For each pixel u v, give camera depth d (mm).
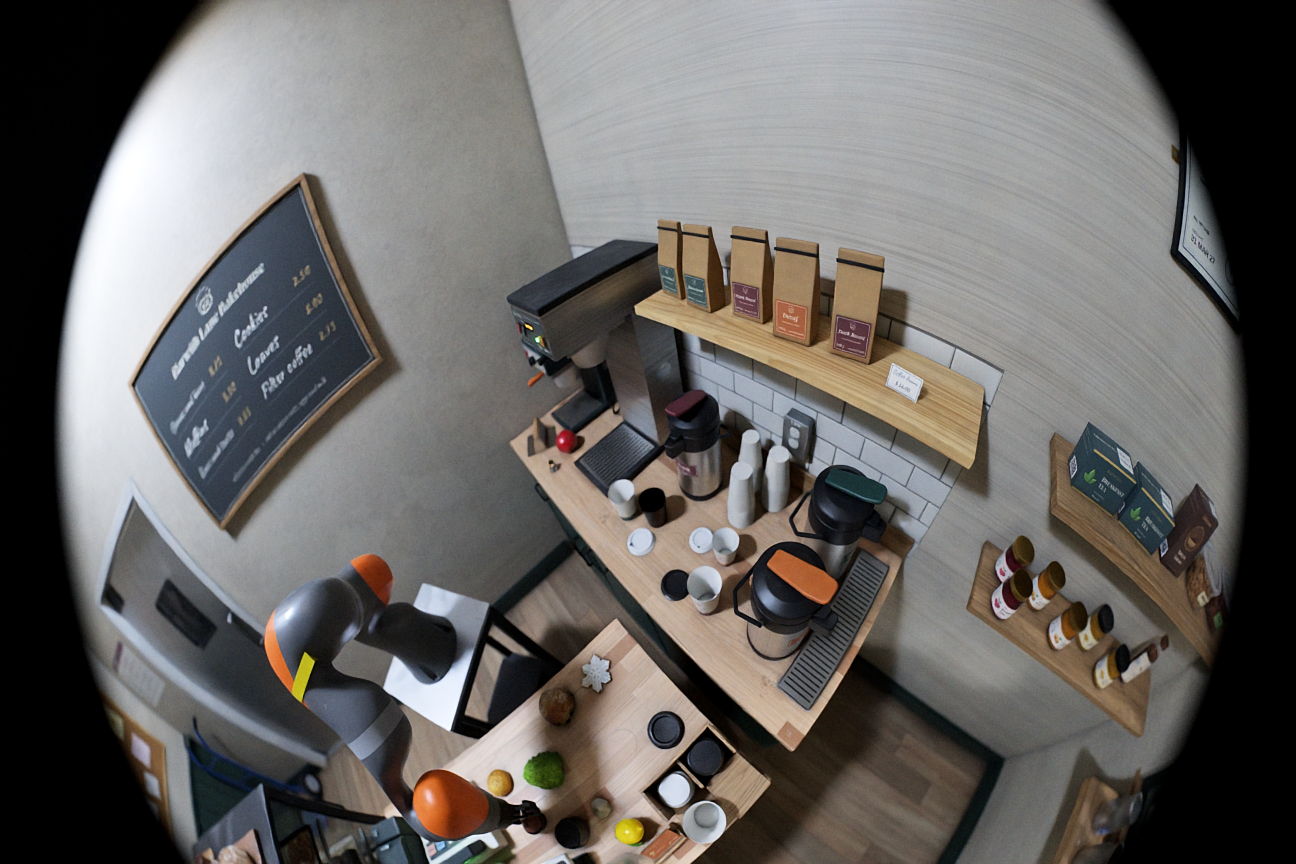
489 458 1574
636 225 1057
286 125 421
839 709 1281
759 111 550
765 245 639
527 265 1347
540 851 519
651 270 991
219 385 543
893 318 598
